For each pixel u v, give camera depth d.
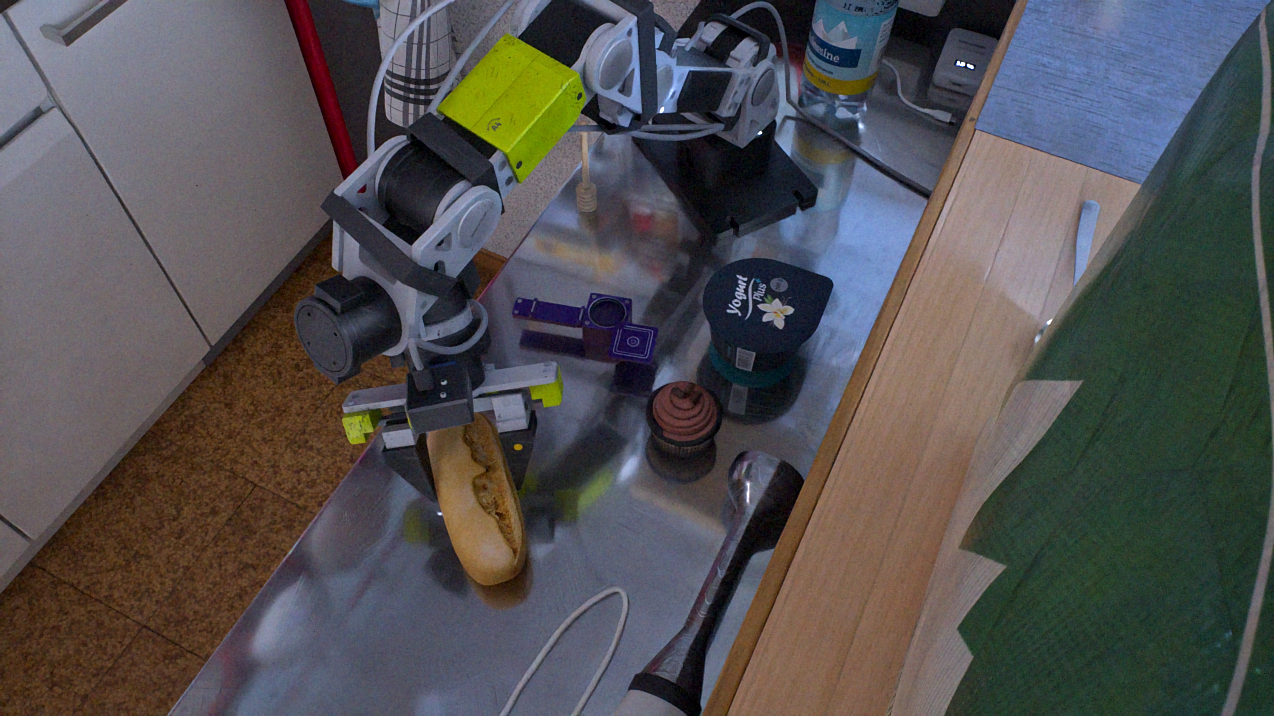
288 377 1.913
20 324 1.402
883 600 0.540
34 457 1.524
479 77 0.650
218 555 1.703
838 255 0.955
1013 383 0.515
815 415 0.851
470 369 0.705
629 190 0.994
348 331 0.613
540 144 0.652
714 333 0.844
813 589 0.542
